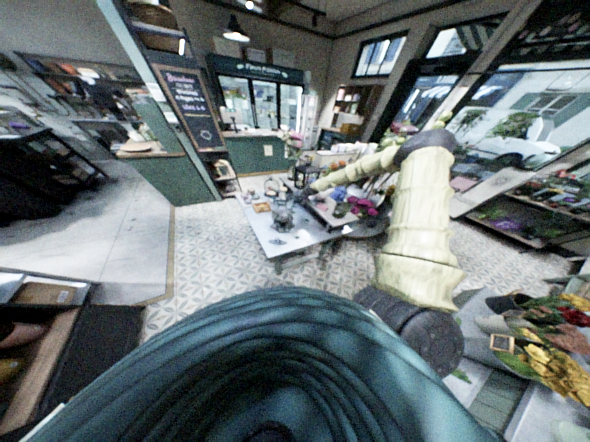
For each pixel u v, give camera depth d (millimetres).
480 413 677
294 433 91
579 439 523
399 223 275
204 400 88
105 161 3053
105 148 3101
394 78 2655
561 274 1696
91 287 1197
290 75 3015
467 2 1758
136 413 72
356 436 84
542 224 1870
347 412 89
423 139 309
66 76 2408
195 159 1637
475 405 714
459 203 2217
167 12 932
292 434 91
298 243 883
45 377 566
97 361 716
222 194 2272
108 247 1494
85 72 2358
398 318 192
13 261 1308
